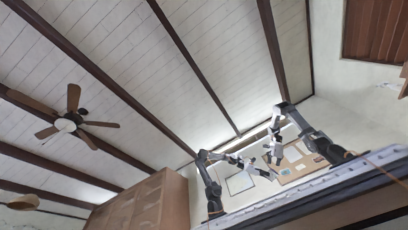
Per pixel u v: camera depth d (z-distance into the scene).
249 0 1.668
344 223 0.916
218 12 1.689
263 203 0.517
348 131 1.951
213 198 0.673
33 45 1.592
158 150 2.960
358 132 1.877
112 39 1.676
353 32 1.529
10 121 2.067
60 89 1.916
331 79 2.112
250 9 1.724
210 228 0.553
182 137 2.851
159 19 1.523
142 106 2.242
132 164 2.879
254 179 2.234
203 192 2.603
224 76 2.199
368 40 1.455
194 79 2.147
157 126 2.397
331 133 2.056
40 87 1.860
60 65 1.747
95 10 1.499
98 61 1.790
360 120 1.960
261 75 2.296
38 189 3.051
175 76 2.071
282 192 0.507
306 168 1.923
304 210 0.439
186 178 3.011
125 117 2.349
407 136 1.588
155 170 3.335
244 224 0.505
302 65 2.311
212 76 2.166
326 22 1.690
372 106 1.767
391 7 1.170
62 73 1.804
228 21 1.762
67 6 1.449
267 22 1.719
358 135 1.854
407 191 0.657
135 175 3.348
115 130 2.472
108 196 3.700
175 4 1.578
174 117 2.515
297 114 0.670
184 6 1.602
